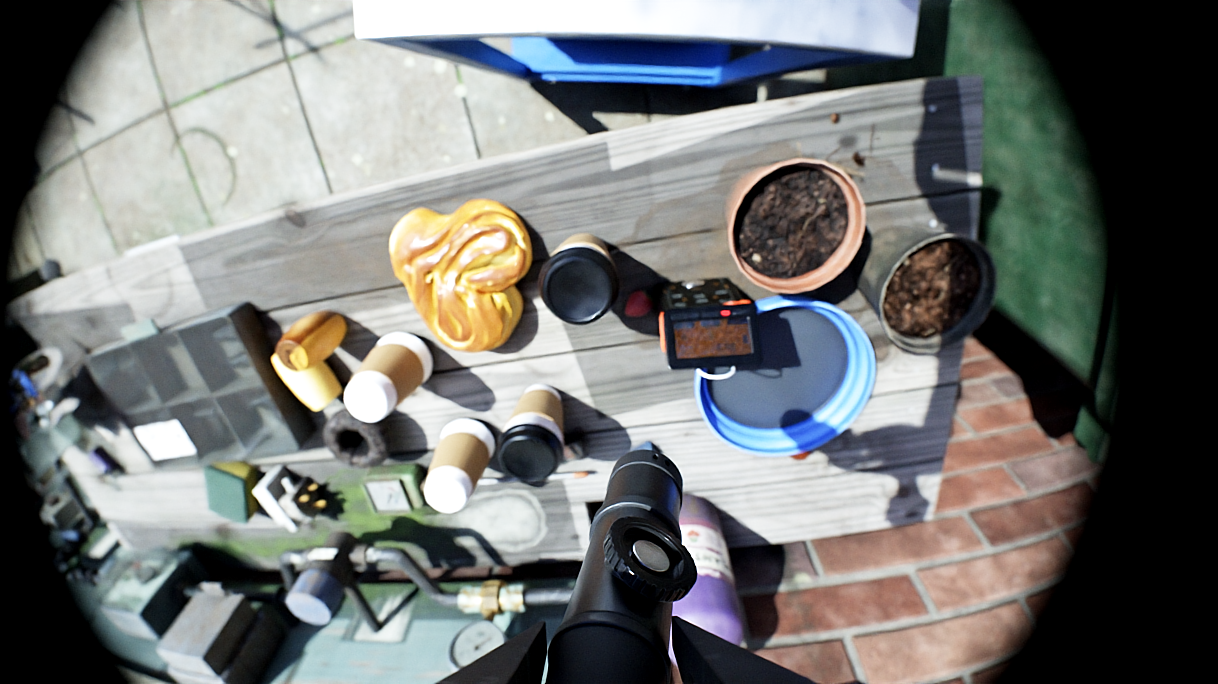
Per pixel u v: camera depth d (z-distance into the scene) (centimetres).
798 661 49.4
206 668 50.8
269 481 61.2
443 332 48.7
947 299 39.1
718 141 42.8
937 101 39.2
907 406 52.0
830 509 59.0
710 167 43.8
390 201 47.8
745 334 38.5
